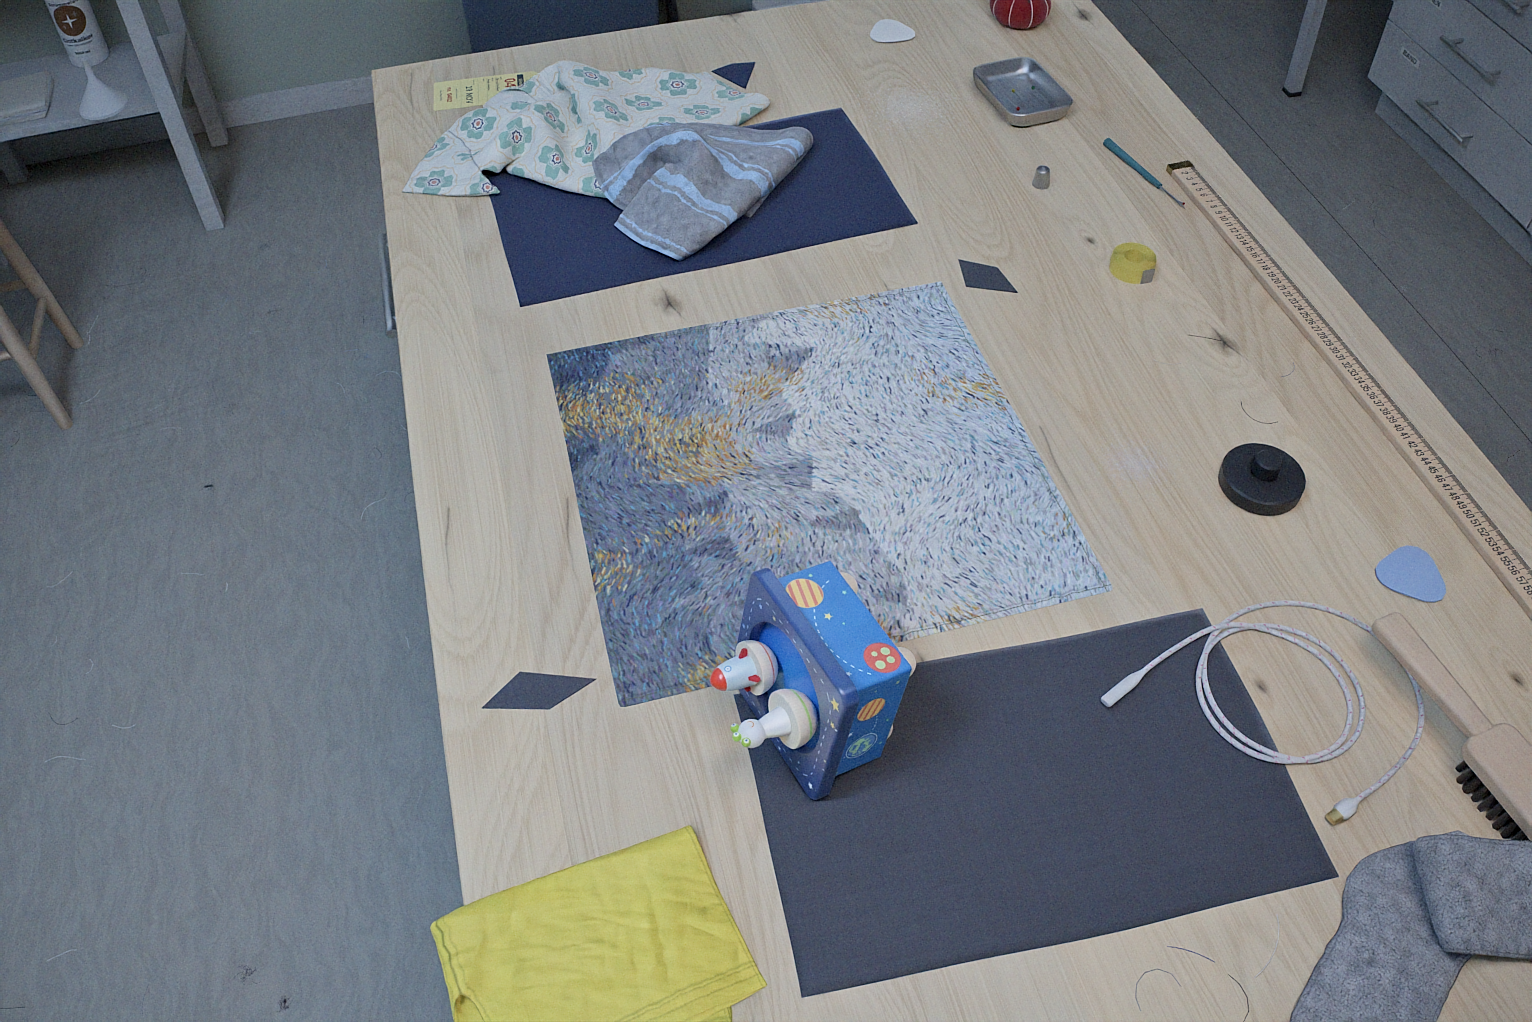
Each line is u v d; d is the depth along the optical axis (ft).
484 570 3.225
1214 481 3.378
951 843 2.717
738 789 2.814
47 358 8.170
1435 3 8.625
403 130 4.537
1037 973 2.530
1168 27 10.660
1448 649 3.013
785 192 4.239
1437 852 2.535
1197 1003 2.480
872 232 4.088
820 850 2.711
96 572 6.995
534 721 2.935
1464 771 2.797
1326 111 9.806
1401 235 8.772
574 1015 2.465
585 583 3.193
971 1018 2.474
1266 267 3.918
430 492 3.400
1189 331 3.767
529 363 3.721
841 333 3.777
